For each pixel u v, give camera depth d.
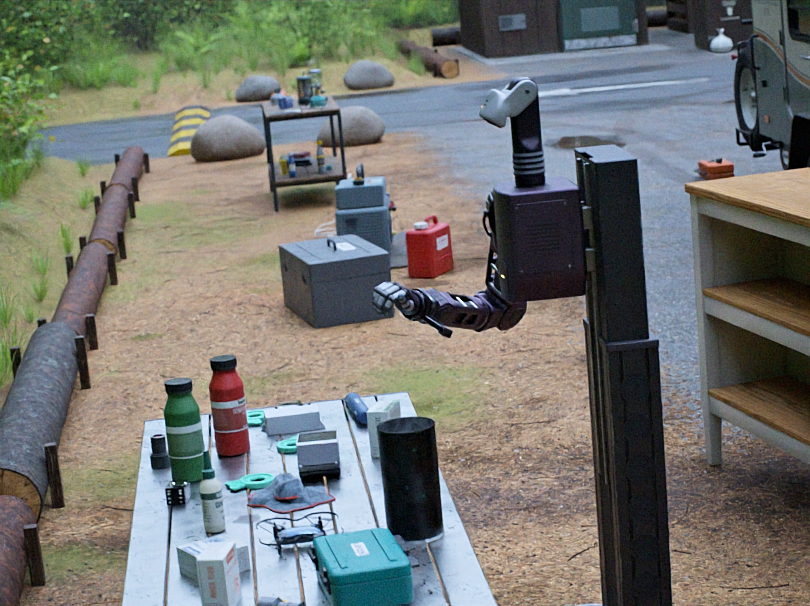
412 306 3.814
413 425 3.273
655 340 3.698
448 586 3.004
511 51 22.436
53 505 6.142
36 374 7.069
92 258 9.854
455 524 3.306
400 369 7.595
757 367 5.911
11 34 21.202
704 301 5.807
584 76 19.229
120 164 13.896
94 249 10.106
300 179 11.985
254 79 19.791
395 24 26.495
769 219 5.287
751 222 5.403
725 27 20.894
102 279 9.586
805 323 5.224
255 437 3.991
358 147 14.999
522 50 22.438
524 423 6.642
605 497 3.895
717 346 5.851
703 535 5.310
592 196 3.705
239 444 3.860
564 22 22.414
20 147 13.394
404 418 3.272
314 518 3.413
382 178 10.267
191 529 3.411
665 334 7.773
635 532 3.777
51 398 6.809
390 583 2.923
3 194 12.046
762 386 5.838
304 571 3.136
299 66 20.868
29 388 6.844
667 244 9.734
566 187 3.680
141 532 3.418
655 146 13.503
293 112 11.918
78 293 8.911
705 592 4.874
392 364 7.702
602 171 3.638
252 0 21.637
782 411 5.539
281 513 3.459
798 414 5.491
